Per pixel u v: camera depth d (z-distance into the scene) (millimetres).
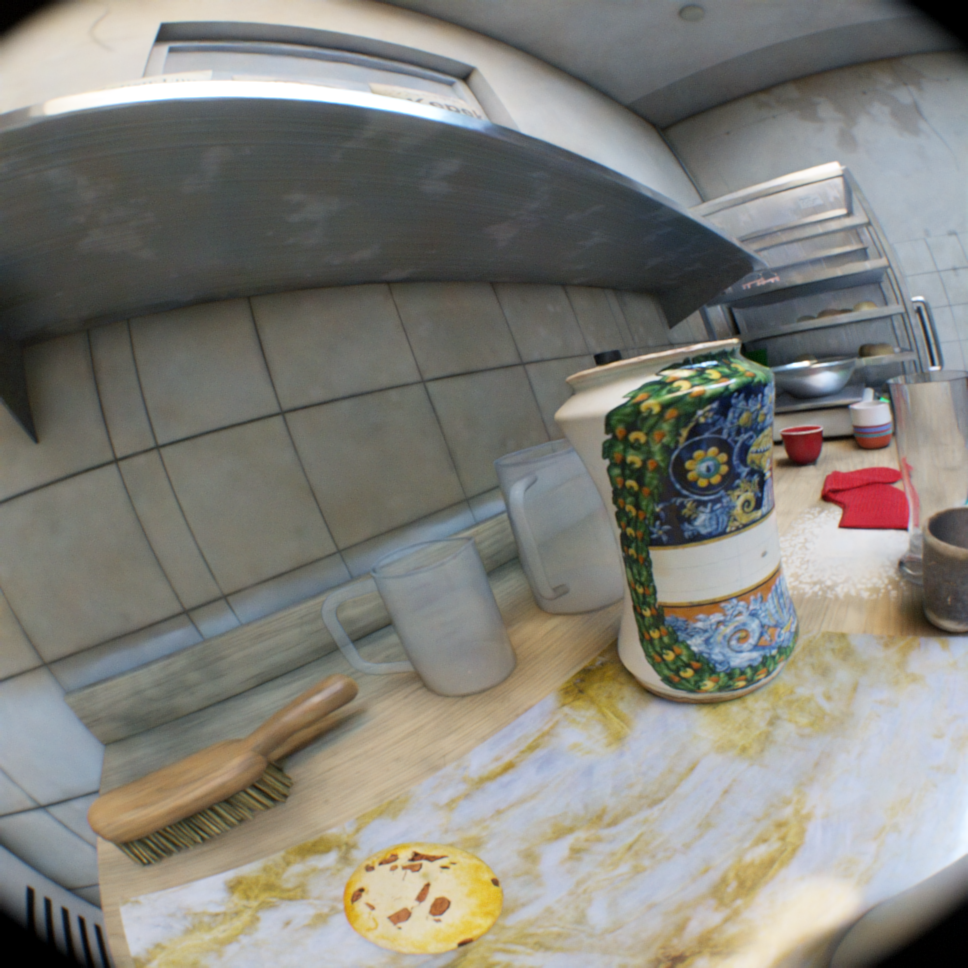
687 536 208
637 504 220
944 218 794
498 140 241
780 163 1290
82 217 152
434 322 589
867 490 417
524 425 682
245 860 134
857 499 408
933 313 1101
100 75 187
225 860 130
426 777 220
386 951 70
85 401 313
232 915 80
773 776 138
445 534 578
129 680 293
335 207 294
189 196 196
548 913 93
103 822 107
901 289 632
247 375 429
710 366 183
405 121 194
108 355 327
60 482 294
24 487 265
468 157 261
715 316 1345
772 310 1323
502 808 180
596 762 202
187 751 258
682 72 1011
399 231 382
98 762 248
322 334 486
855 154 952
